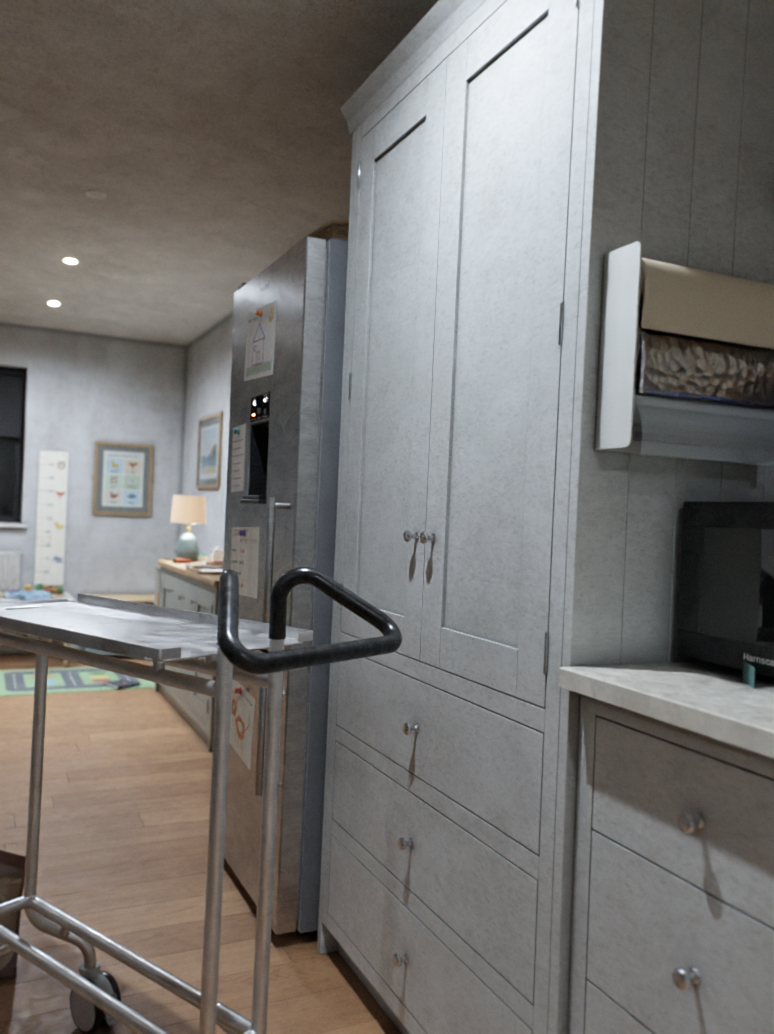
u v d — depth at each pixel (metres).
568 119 1.396
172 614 1.794
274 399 2.413
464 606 1.648
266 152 3.035
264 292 2.536
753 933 1.040
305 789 2.262
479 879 1.552
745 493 1.488
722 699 1.134
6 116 2.863
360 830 2.026
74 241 4.186
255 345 2.600
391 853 1.874
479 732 1.568
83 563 6.491
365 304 2.113
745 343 1.368
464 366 1.681
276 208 3.589
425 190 1.844
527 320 1.492
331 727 2.212
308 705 2.265
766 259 1.493
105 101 2.717
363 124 2.166
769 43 1.480
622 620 1.380
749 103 1.465
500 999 1.483
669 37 1.388
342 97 2.612
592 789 1.311
